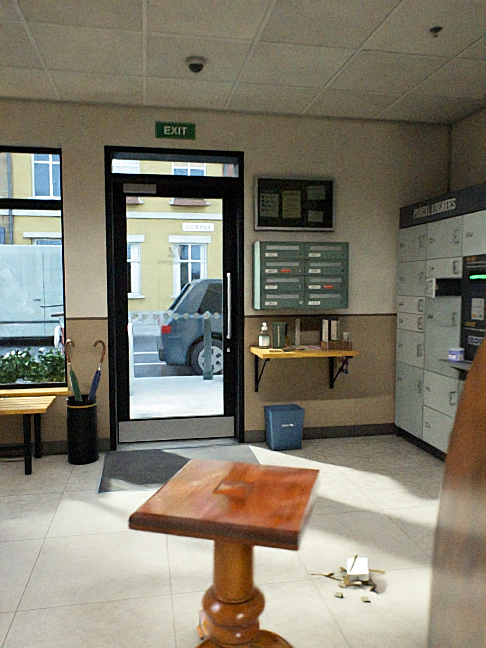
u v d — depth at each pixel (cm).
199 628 191.1
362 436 437.5
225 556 141.7
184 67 320.1
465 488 144.3
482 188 319.1
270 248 386.3
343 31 275.2
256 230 410.0
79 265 387.4
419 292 393.5
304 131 411.6
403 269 417.6
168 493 142.1
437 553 171.2
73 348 390.7
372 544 255.2
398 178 428.6
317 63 314.8
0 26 269.1
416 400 400.3
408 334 411.1
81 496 314.2
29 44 289.2
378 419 439.9
